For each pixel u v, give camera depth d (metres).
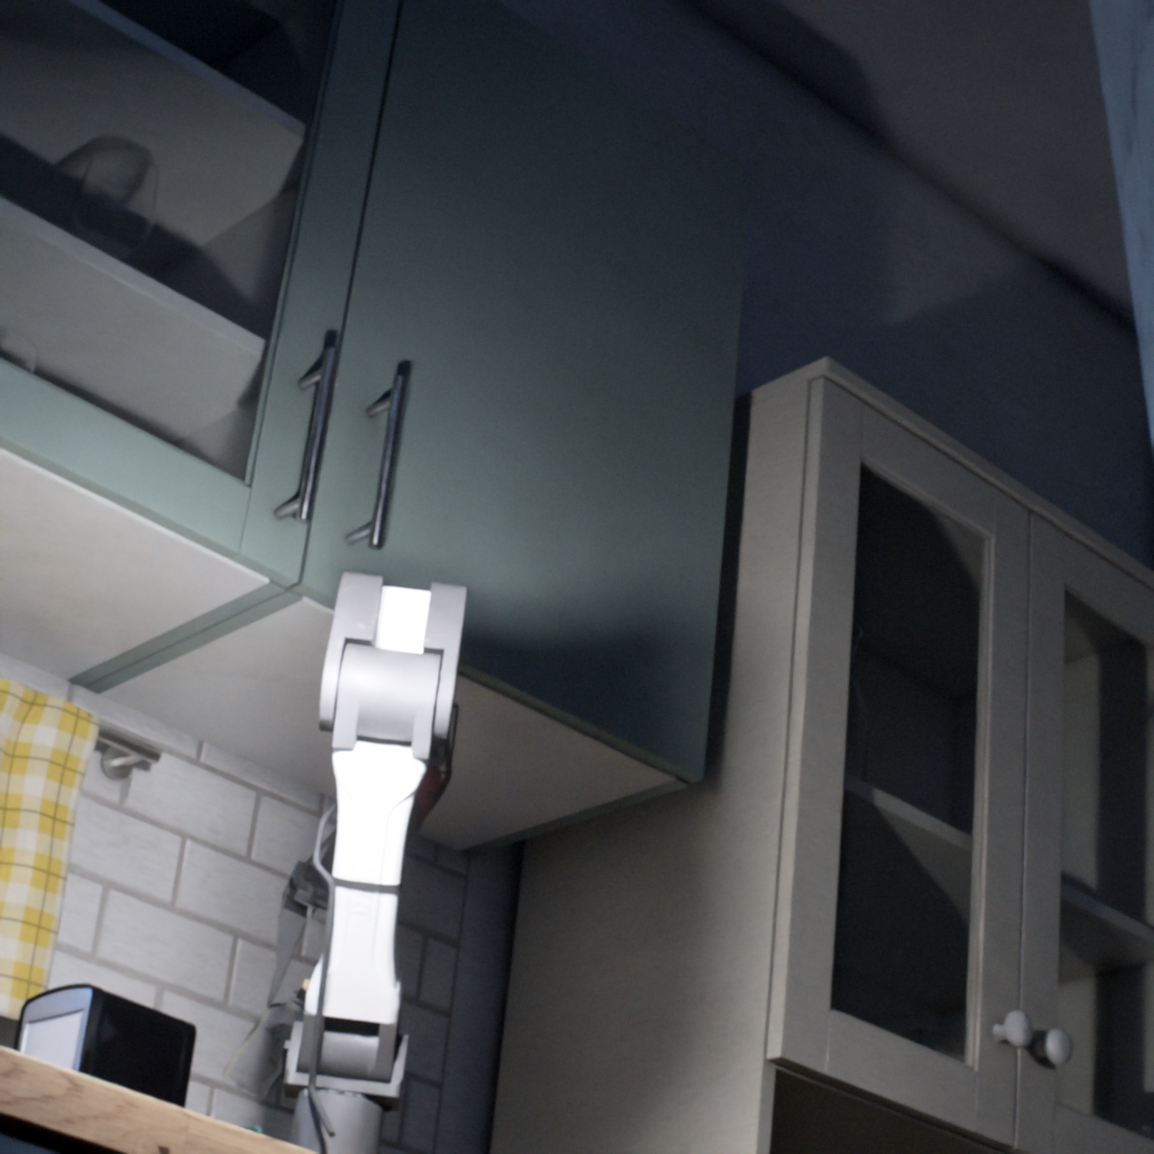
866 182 3.502
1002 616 2.702
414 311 2.312
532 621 2.304
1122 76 0.464
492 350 2.369
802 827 2.378
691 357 2.570
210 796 2.422
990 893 2.551
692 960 2.403
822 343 3.320
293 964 2.433
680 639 2.436
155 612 2.199
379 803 1.754
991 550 2.729
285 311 2.202
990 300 3.636
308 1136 1.733
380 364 2.263
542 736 2.348
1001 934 2.545
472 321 2.362
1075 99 3.424
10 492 2.031
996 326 3.627
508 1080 2.535
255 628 2.207
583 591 2.362
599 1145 2.397
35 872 2.177
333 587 2.150
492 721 2.330
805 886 2.357
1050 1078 2.536
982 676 2.658
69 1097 1.511
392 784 1.752
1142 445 3.819
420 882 2.574
